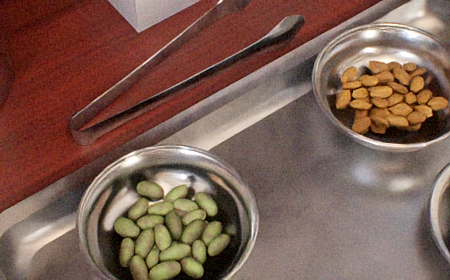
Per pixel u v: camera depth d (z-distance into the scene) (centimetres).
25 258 44.4
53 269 44.1
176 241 43.6
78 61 52.4
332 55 49.7
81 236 42.1
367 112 48.8
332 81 50.0
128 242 42.8
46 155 48.4
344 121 48.8
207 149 48.5
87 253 41.6
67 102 50.6
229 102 48.3
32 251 44.7
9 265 43.7
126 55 52.7
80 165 48.0
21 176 47.5
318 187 47.1
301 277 43.9
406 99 48.5
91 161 48.2
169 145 45.1
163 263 42.2
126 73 51.9
